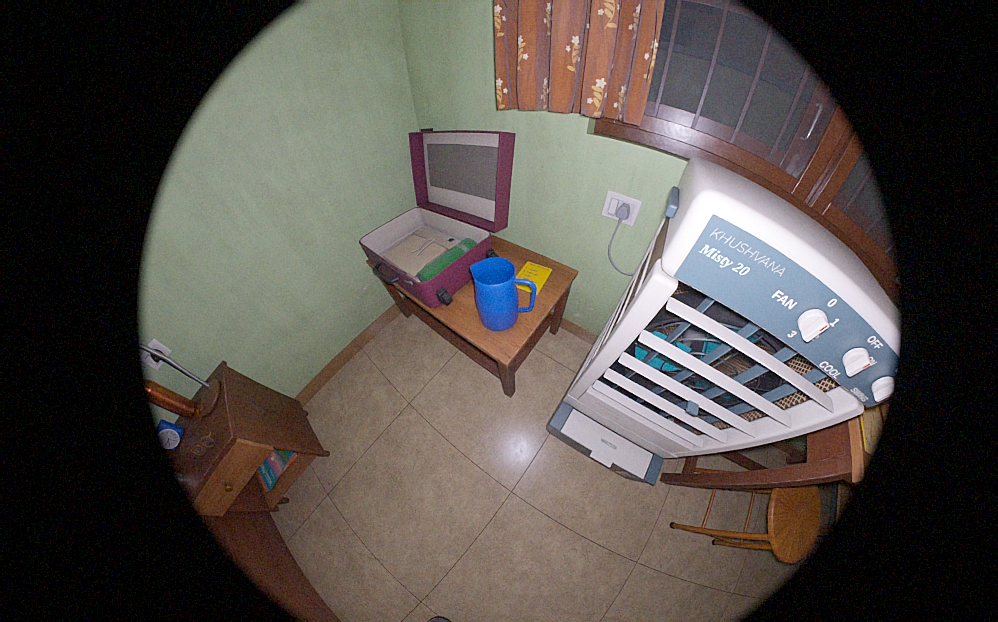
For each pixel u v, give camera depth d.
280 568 0.249
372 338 1.085
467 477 0.705
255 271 0.466
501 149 0.535
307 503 0.531
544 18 0.225
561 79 0.296
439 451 0.761
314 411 0.801
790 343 0.146
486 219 0.795
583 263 0.779
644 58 0.210
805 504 0.205
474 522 0.599
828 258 0.093
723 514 0.518
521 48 0.270
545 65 0.313
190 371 0.293
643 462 0.566
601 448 0.606
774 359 0.188
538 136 0.535
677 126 0.344
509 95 0.390
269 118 0.290
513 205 0.780
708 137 0.318
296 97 0.317
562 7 0.182
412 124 0.701
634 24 0.189
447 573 0.466
